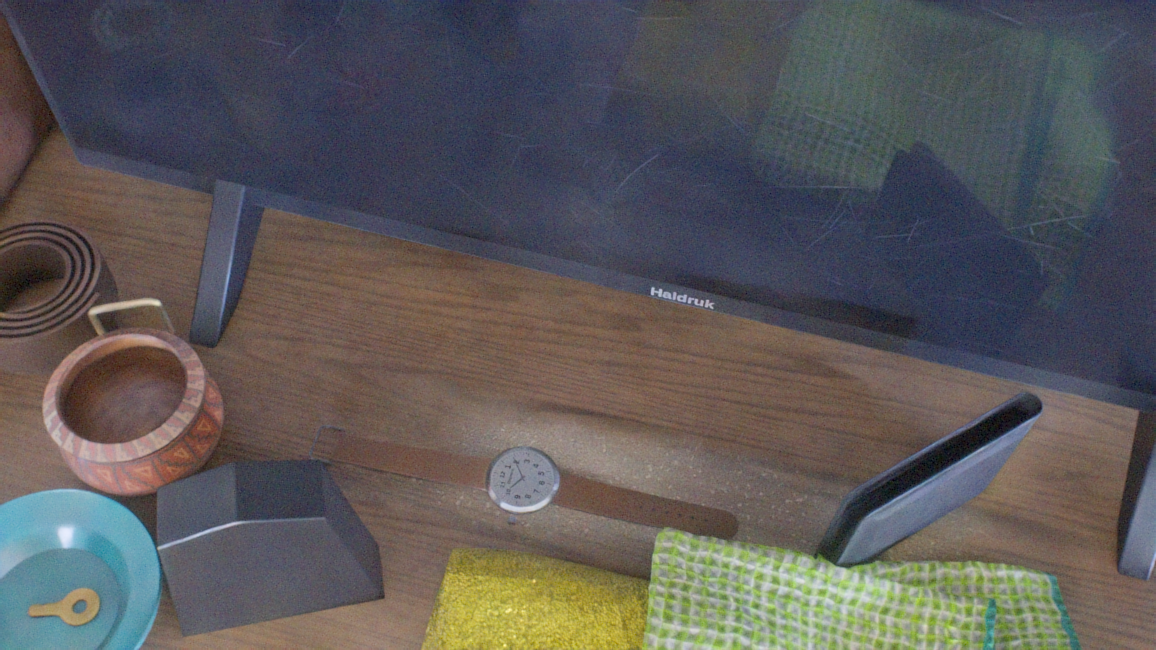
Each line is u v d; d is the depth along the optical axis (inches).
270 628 22.83
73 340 25.27
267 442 25.05
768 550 22.70
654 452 25.20
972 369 24.40
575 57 19.98
